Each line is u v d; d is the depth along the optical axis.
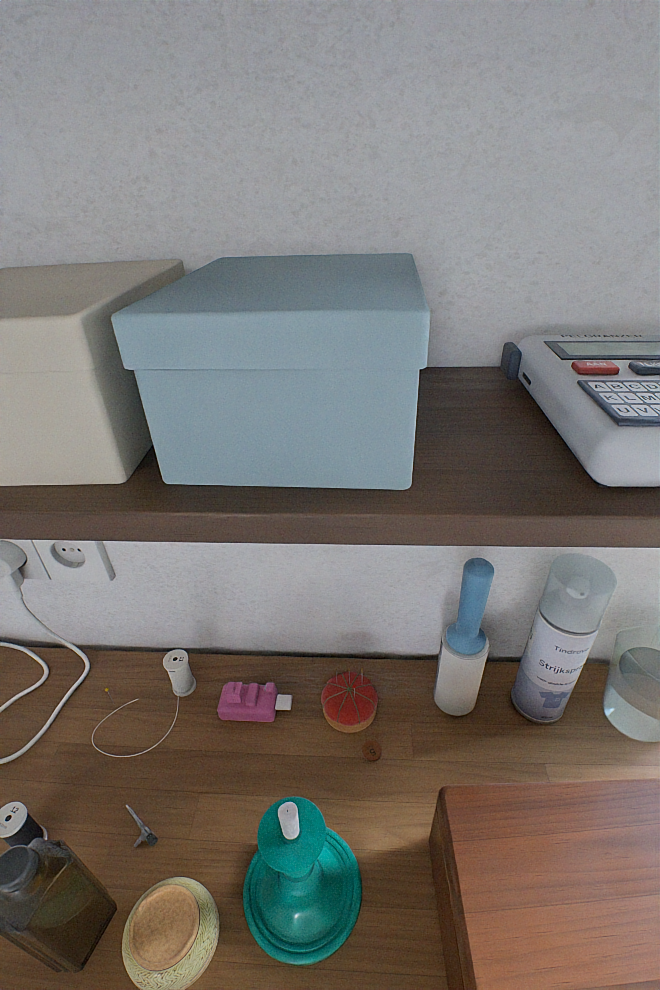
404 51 0.294
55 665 0.608
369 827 0.447
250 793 0.475
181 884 0.381
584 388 0.259
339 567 0.541
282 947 0.369
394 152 0.324
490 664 0.591
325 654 0.629
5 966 0.366
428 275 0.367
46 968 0.365
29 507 0.248
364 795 0.470
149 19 0.291
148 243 0.365
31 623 0.630
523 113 0.307
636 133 0.309
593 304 0.371
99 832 0.448
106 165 0.337
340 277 0.263
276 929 0.378
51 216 0.357
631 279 0.359
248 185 0.340
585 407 0.251
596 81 0.295
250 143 0.326
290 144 0.325
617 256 0.351
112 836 0.445
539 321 0.381
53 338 0.215
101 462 0.255
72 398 0.234
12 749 0.517
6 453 0.253
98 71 0.307
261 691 0.546
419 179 0.332
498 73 0.297
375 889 0.406
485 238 0.350
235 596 0.577
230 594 0.576
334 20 0.287
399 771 0.489
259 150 0.328
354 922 0.382
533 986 0.281
